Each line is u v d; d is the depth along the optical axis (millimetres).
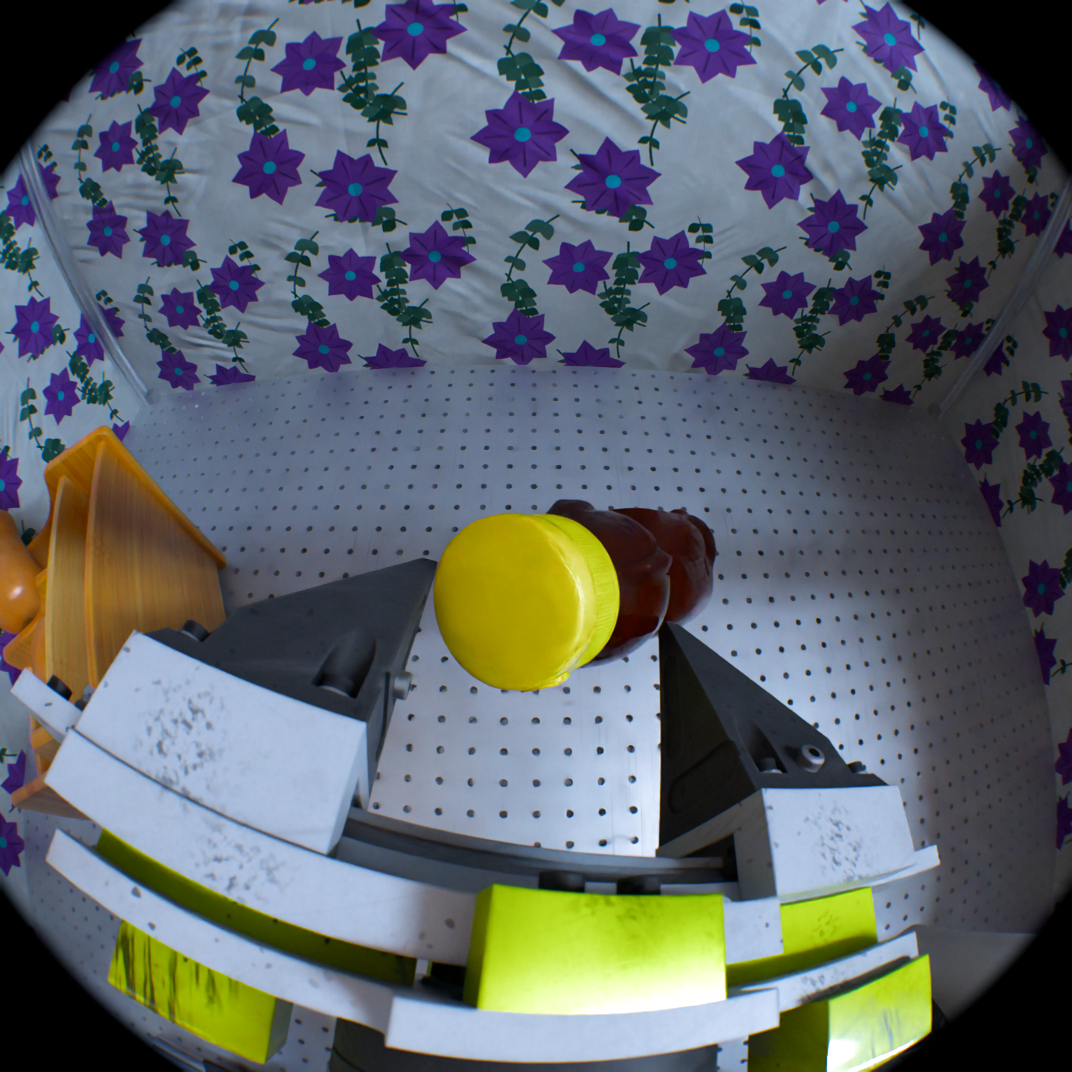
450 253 431
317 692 64
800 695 367
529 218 399
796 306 468
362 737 59
